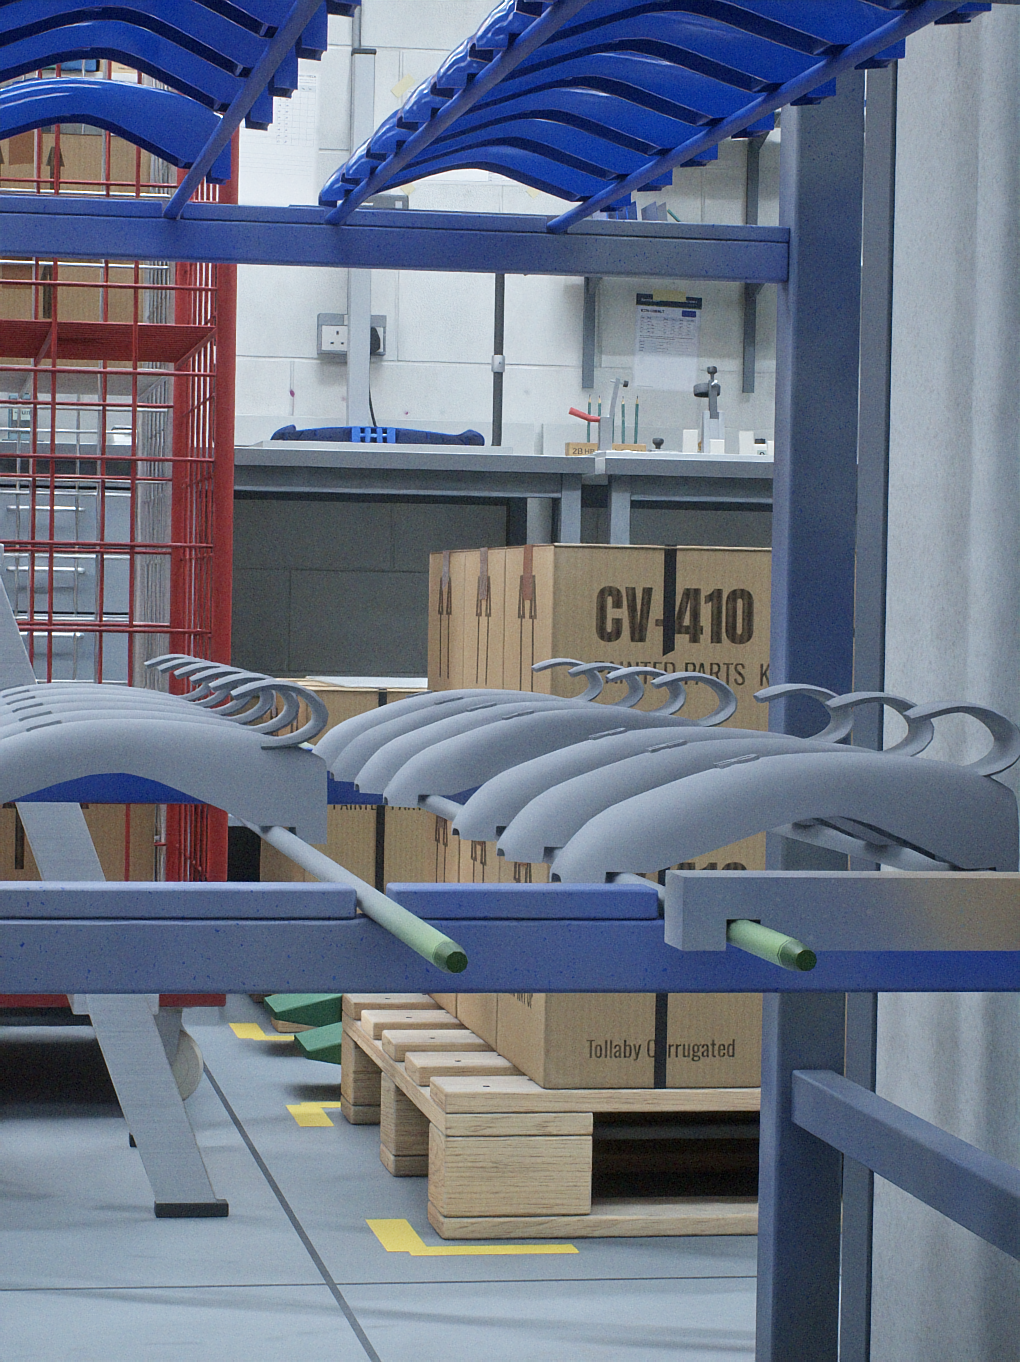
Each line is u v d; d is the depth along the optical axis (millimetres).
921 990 999
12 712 1536
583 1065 3205
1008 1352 1818
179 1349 2704
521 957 977
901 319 2046
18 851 3974
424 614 7235
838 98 1882
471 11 7217
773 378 7356
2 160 4774
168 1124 3274
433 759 1457
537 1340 2761
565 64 1469
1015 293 1832
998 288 1861
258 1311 2853
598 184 1754
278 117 7149
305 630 7190
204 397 4198
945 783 1092
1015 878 918
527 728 1460
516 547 3385
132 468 3896
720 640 3217
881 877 913
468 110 1497
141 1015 3266
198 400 4290
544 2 1261
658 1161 3576
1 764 1239
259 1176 3517
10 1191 3401
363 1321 2821
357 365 7028
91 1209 3311
